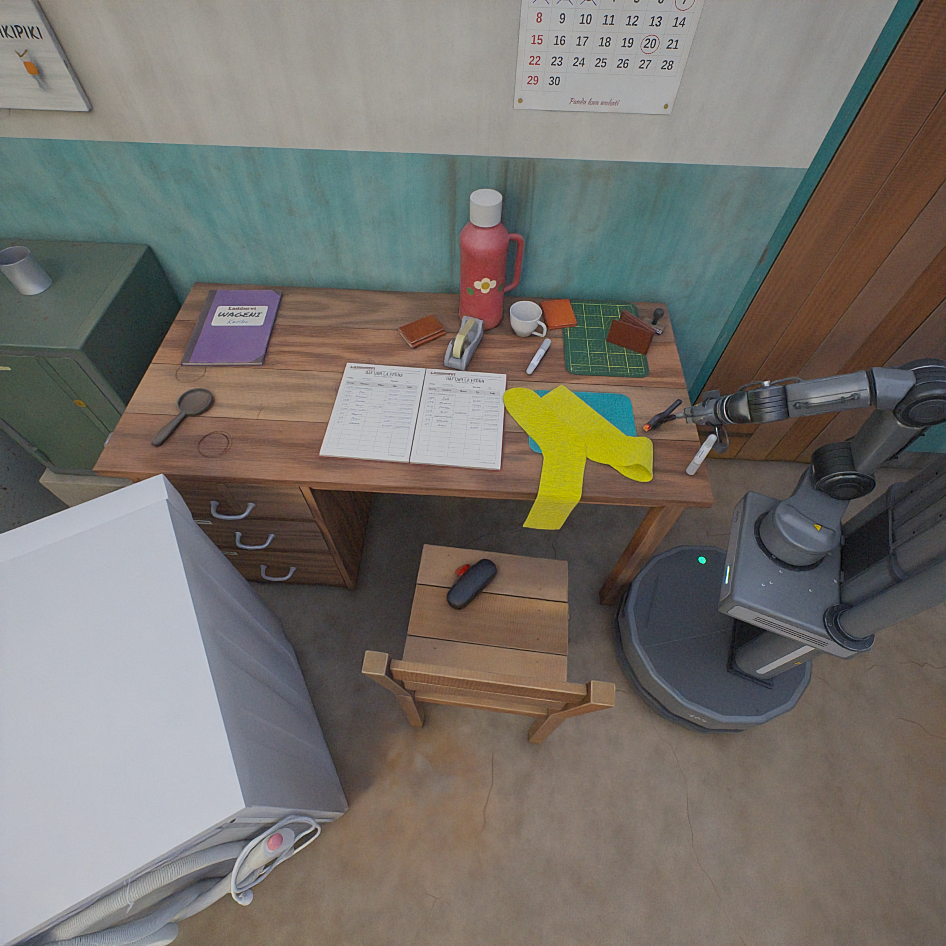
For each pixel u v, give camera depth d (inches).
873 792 59.15
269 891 53.67
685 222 52.33
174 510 40.75
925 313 59.62
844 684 65.61
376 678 34.51
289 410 50.65
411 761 60.35
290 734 46.29
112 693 32.04
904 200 49.29
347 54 42.28
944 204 49.37
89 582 36.01
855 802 58.59
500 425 49.43
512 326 55.79
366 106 45.31
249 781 31.17
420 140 47.35
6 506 67.44
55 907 26.39
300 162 49.53
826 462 41.96
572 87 43.26
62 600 35.27
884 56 40.48
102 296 52.55
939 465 35.57
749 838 56.63
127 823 28.38
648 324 56.90
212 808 28.81
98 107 46.53
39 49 42.45
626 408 51.19
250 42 41.97
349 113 45.84
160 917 32.69
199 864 31.69
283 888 53.82
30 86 44.71
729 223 52.17
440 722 62.67
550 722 48.71
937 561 31.82
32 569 36.49
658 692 57.77
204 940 51.52
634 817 57.57
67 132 48.43
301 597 71.11
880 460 38.63
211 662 33.76
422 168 49.37
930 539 33.84
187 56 42.99
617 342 55.83
